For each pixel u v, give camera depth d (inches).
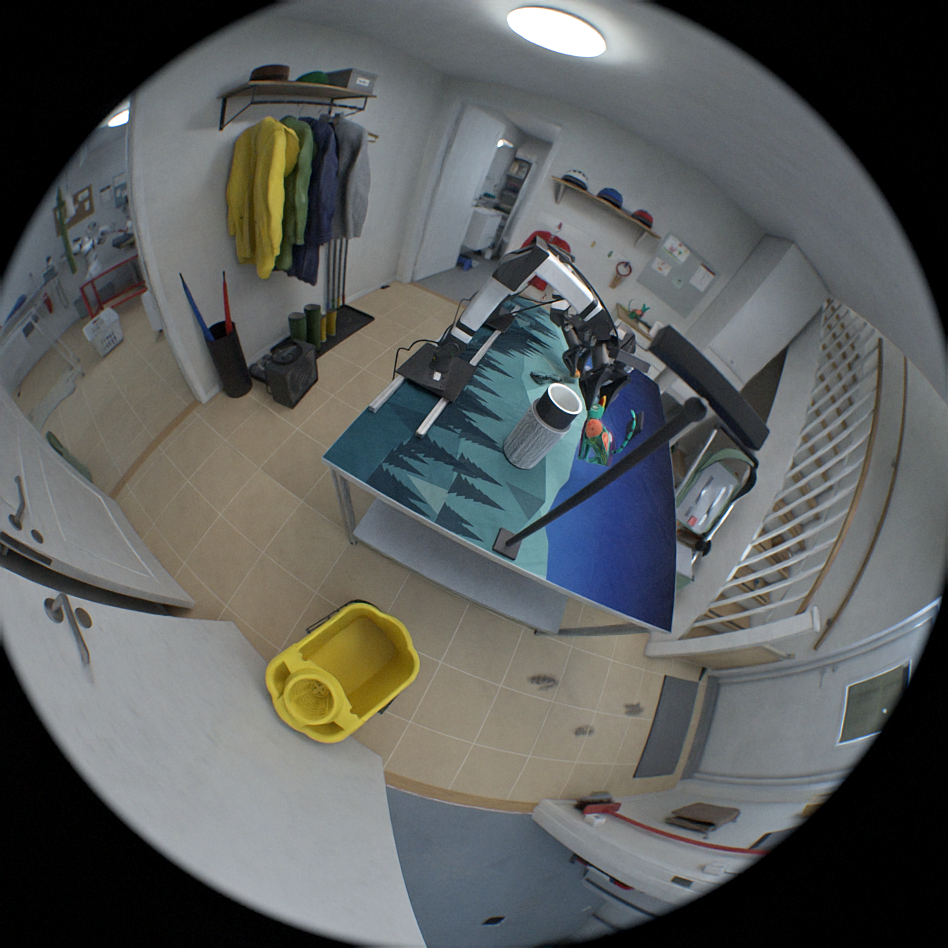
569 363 39.82
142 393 47.21
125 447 39.46
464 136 59.54
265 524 46.81
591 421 26.75
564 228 68.93
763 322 44.77
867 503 23.68
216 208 27.02
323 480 55.40
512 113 62.95
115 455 37.23
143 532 34.54
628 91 17.12
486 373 37.20
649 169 42.75
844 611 20.56
